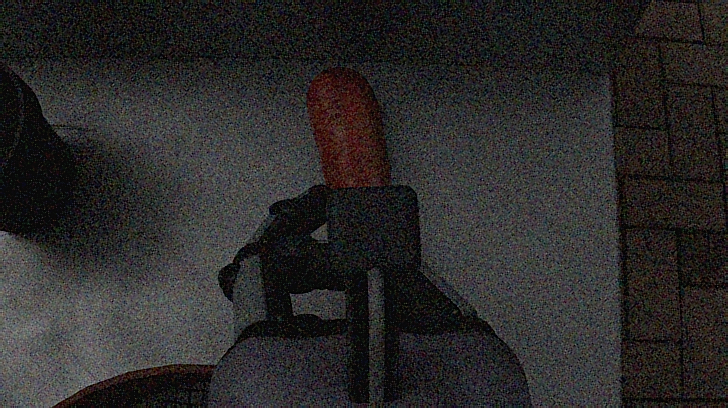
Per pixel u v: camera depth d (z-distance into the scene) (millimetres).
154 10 347
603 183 351
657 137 1258
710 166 1232
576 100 368
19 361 342
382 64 384
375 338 116
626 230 1204
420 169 361
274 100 381
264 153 371
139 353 339
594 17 321
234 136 376
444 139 366
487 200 353
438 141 366
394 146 367
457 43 358
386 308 137
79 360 340
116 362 338
